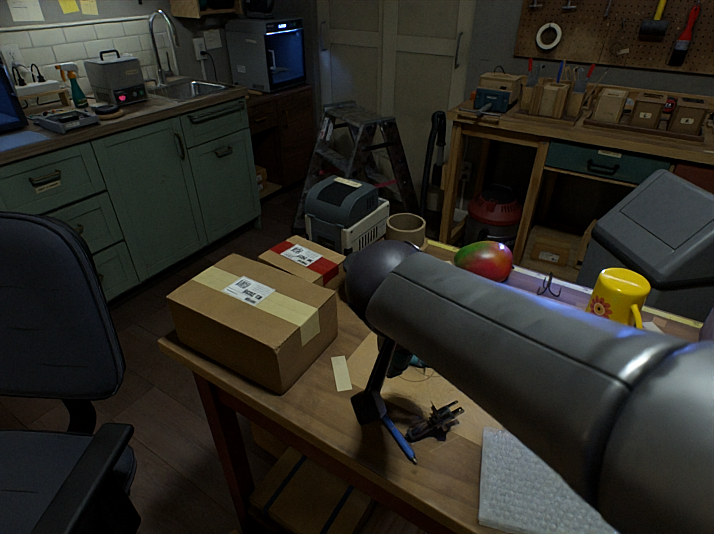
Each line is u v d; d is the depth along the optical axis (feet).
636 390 0.470
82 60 6.440
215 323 2.250
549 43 7.118
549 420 0.561
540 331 0.635
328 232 3.225
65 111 6.152
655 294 4.506
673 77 6.543
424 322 0.857
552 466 0.588
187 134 7.078
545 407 0.569
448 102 8.661
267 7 8.850
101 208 6.254
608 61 6.809
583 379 0.534
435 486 1.875
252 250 8.693
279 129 9.583
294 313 2.277
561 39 7.004
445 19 7.960
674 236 4.443
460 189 9.332
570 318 0.636
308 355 2.371
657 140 5.452
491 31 7.570
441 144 6.947
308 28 9.464
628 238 4.818
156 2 7.822
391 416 2.166
